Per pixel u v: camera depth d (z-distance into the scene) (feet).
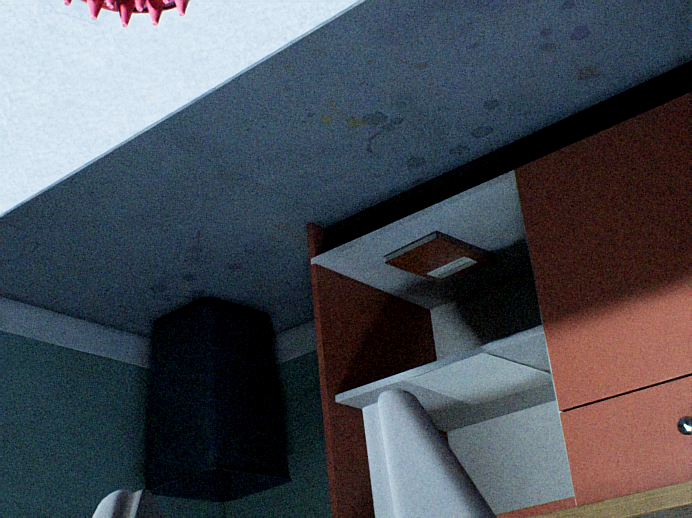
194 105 7.069
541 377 8.034
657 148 6.826
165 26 1.814
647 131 6.908
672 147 6.759
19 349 9.536
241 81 6.867
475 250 8.547
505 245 8.619
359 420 8.333
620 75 7.196
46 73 1.904
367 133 7.584
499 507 8.719
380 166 8.030
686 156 6.679
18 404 9.326
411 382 7.876
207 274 9.519
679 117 6.788
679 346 6.355
